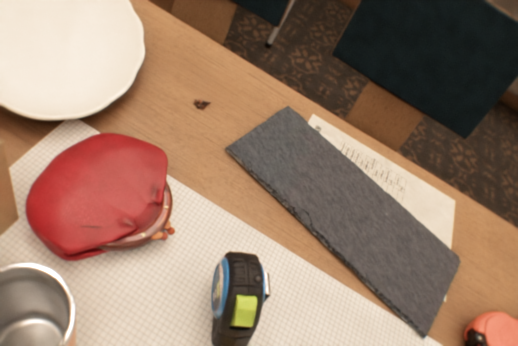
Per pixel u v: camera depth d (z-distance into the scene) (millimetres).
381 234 492
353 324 418
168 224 398
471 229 566
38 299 294
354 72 2121
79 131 441
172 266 389
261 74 609
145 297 364
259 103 569
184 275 388
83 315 337
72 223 352
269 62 1921
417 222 525
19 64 455
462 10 888
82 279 354
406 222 518
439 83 971
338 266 454
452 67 946
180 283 382
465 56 927
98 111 437
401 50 967
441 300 464
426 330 434
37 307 306
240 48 1908
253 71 606
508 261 554
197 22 1078
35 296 290
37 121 431
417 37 943
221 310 333
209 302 381
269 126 537
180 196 437
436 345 436
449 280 486
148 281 373
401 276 465
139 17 589
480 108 965
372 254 470
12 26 485
